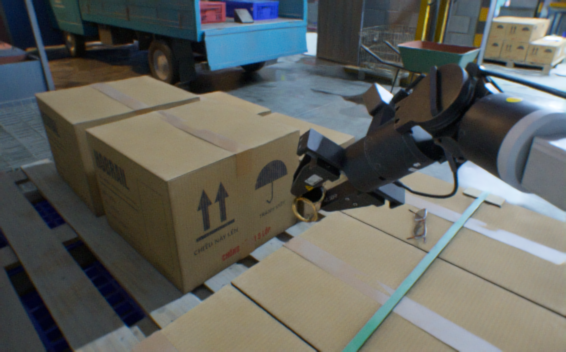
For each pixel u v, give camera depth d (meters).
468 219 0.926
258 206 0.958
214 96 1.598
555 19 6.923
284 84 4.673
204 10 3.873
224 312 0.655
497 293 0.707
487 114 0.266
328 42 6.076
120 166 0.866
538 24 5.519
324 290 0.705
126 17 4.277
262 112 1.421
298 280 0.727
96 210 1.116
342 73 5.292
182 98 1.219
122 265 0.943
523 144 0.235
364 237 0.855
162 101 1.185
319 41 6.247
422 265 0.754
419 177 1.122
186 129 0.968
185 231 0.799
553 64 5.387
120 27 4.562
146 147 0.864
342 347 0.596
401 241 0.844
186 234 0.804
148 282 0.892
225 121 1.027
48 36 6.559
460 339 0.613
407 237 0.857
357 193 0.440
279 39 4.223
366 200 0.443
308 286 0.713
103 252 0.985
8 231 1.057
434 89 0.308
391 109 0.418
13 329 0.765
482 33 4.618
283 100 4.056
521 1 6.445
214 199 0.835
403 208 0.967
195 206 0.799
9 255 0.993
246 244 0.970
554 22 6.943
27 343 0.736
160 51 4.215
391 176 0.376
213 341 0.602
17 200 1.203
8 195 1.230
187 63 4.003
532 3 6.351
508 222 0.918
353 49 5.669
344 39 5.769
